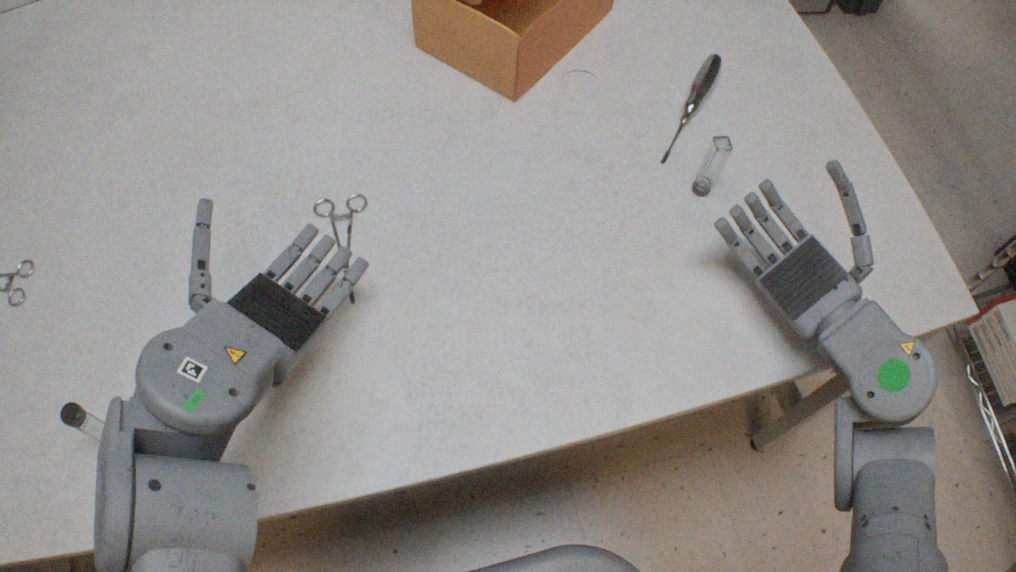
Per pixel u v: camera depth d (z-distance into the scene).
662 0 0.955
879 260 0.768
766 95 0.878
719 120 0.851
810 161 0.830
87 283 0.707
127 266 0.720
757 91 0.880
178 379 0.410
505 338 0.702
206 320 0.459
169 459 0.394
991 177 1.758
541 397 0.675
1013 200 1.725
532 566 0.901
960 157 1.782
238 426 0.646
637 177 0.802
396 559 1.246
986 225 1.674
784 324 0.723
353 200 0.770
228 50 0.875
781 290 0.663
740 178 0.810
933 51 1.995
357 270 0.652
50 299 0.696
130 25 0.899
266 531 1.254
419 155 0.803
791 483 1.340
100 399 0.648
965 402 1.432
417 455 0.643
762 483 1.339
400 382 0.676
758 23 0.947
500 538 1.274
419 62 0.872
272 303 0.568
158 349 0.417
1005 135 1.846
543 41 0.804
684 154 0.822
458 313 0.712
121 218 0.748
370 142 0.809
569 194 0.786
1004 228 1.675
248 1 0.922
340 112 0.829
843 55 1.937
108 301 0.699
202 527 0.373
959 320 0.739
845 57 1.934
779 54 0.918
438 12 0.796
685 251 0.759
